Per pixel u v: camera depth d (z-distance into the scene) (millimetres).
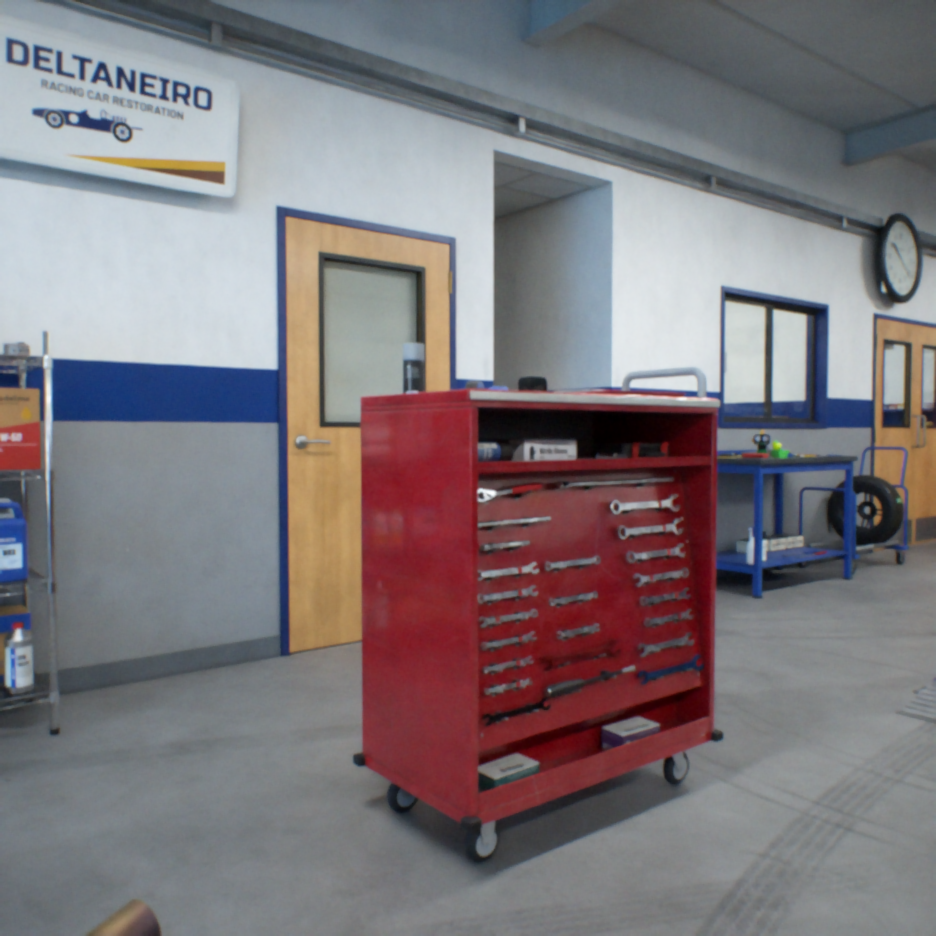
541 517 2126
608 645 2224
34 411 2879
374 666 2240
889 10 4903
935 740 2837
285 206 3879
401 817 2270
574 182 5222
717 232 5879
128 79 3301
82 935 1736
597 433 2796
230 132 3574
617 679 2260
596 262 5339
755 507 5295
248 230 3773
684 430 2519
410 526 2090
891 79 5855
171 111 3417
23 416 2859
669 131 5531
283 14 3846
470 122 4522
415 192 4318
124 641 3495
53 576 2883
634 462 2238
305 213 3929
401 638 2134
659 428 2592
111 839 2148
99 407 3408
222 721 3034
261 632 3869
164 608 3593
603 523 2301
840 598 5300
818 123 6635
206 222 3655
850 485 5954
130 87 3310
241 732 2921
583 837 2156
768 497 6362
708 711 2475
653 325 5490
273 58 3751
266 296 3835
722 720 3038
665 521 2460
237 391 3764
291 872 1985
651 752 2312
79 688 3387
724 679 3547
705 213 5790
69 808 2327
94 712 3134
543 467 2036
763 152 6189
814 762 2648
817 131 6629
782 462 5380
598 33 5099
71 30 3303
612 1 4293
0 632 2996
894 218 7125
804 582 5876
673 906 1840
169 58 3538
